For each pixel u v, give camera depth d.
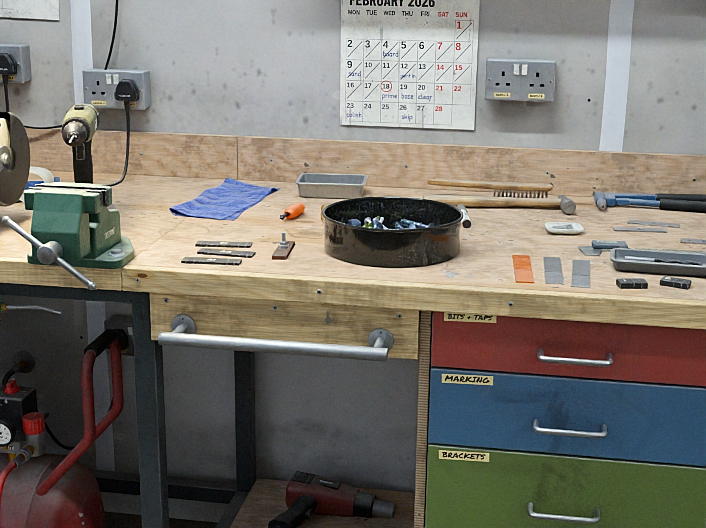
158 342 1.824
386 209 2.088
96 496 2.342
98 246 1.847
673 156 2.364
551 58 2.371
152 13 2.493
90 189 1.826
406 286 1.780
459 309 1.775
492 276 1.832
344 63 2.446
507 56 2.386
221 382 2.719
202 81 2.517
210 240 2.030
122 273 1.859
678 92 2.346
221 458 2.778
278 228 2.121
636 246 2.026
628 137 2.389
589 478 1.847
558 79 2.381
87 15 2.520
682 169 2.369
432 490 1.903
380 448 2.695
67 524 2.237
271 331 1.865
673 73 2.337
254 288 1.825
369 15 2.408
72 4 2.519
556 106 2.397
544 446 1.845
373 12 2.404
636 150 2.394
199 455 2.787
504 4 2.357
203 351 2.705
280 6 2.440
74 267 1.871
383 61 2.430
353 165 2.490
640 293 1.752
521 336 1.799
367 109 2.465
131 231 2.085
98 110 2.579
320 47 2.450
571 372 1.801
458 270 1.863
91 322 2.734
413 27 2.398
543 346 1.797
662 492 1.831
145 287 1.859
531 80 2.345
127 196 2.369
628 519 1.855
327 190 2.361
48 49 2.559
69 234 1.773
